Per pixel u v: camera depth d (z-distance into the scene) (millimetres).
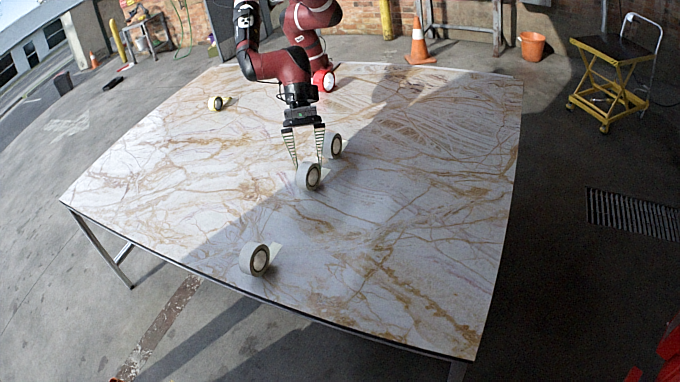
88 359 1515
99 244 1623
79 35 6498
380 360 1429
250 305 1715
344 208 1051
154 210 1180
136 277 1933
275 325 1618
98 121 4012
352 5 4112
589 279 1500
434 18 3824
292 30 1549
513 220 1859
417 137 1253
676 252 1447
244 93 1754
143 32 5720
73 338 1620
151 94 4192
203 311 1714
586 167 2063
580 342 1288
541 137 2348
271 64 1020
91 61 7108
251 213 1092
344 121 1395
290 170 1218
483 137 1206
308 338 1550
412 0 3772
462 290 801
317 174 1127
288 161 1257
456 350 698
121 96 4516
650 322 1233
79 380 1411
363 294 836
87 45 6830
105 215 1212
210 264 965
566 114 2527
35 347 1559
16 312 1781
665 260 1438
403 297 814
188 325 1659
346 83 1644
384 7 3770
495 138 1193
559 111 2567
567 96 2730
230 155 1347
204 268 956
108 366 1486
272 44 4634
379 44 3999
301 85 1040
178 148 1466
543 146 2273
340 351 1485
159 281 1891
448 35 3900
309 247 963
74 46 6754
